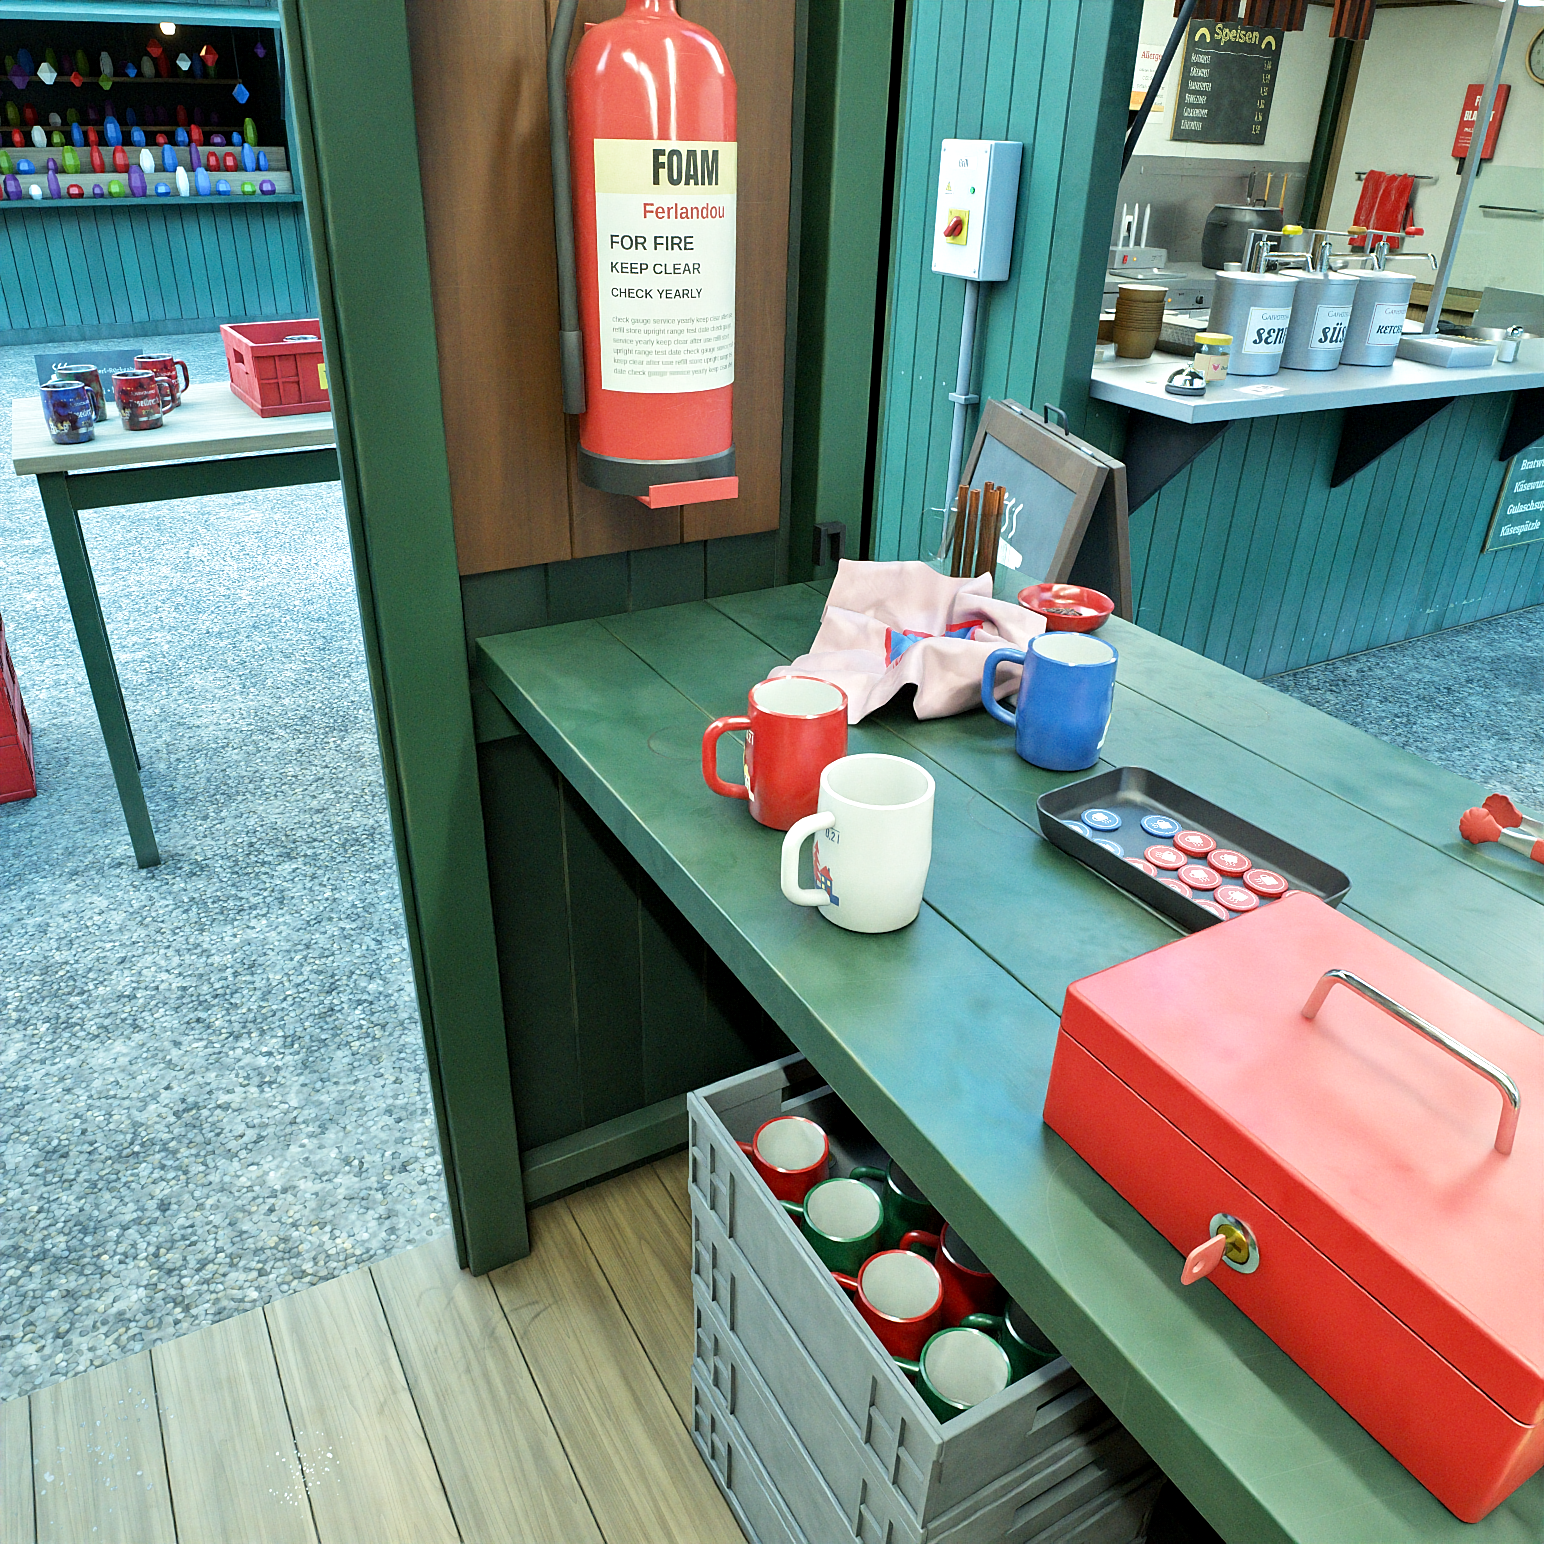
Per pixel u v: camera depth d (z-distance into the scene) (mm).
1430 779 971
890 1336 955
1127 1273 537
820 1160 1093
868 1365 899
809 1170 1085
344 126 926
